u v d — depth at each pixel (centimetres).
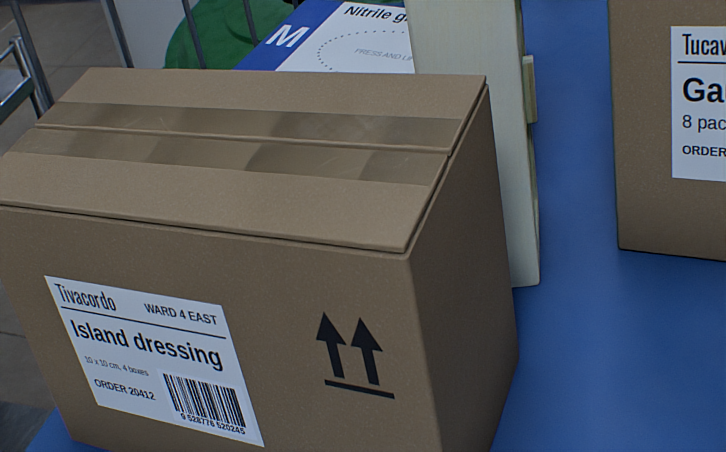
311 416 47.4
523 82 59.0
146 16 309.6
